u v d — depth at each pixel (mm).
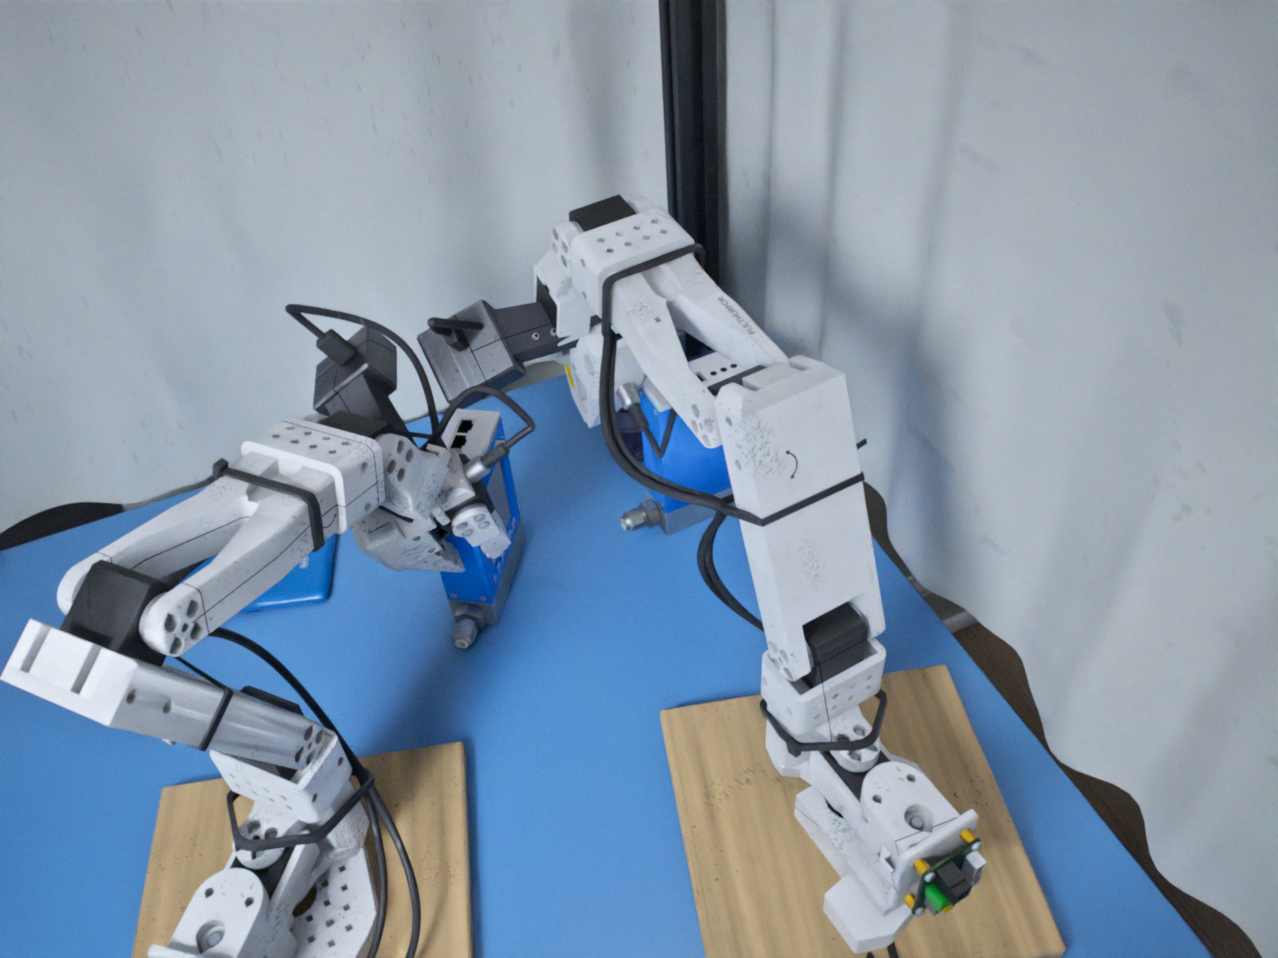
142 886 577
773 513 453
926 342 610
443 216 754
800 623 479
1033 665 630
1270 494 426
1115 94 426
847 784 517
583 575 721
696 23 705
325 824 504
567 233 532
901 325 654
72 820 609
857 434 749
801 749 515
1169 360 446
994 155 505
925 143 568
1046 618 603
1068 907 542
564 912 555
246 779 489
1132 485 488
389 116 691
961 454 611
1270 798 469
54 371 711
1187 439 439
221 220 702
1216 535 452
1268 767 460
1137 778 574
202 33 627
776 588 466
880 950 520
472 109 727
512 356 557
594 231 522
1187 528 458
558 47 714
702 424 468
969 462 610
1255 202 379
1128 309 466
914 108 563
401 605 711
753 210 805
